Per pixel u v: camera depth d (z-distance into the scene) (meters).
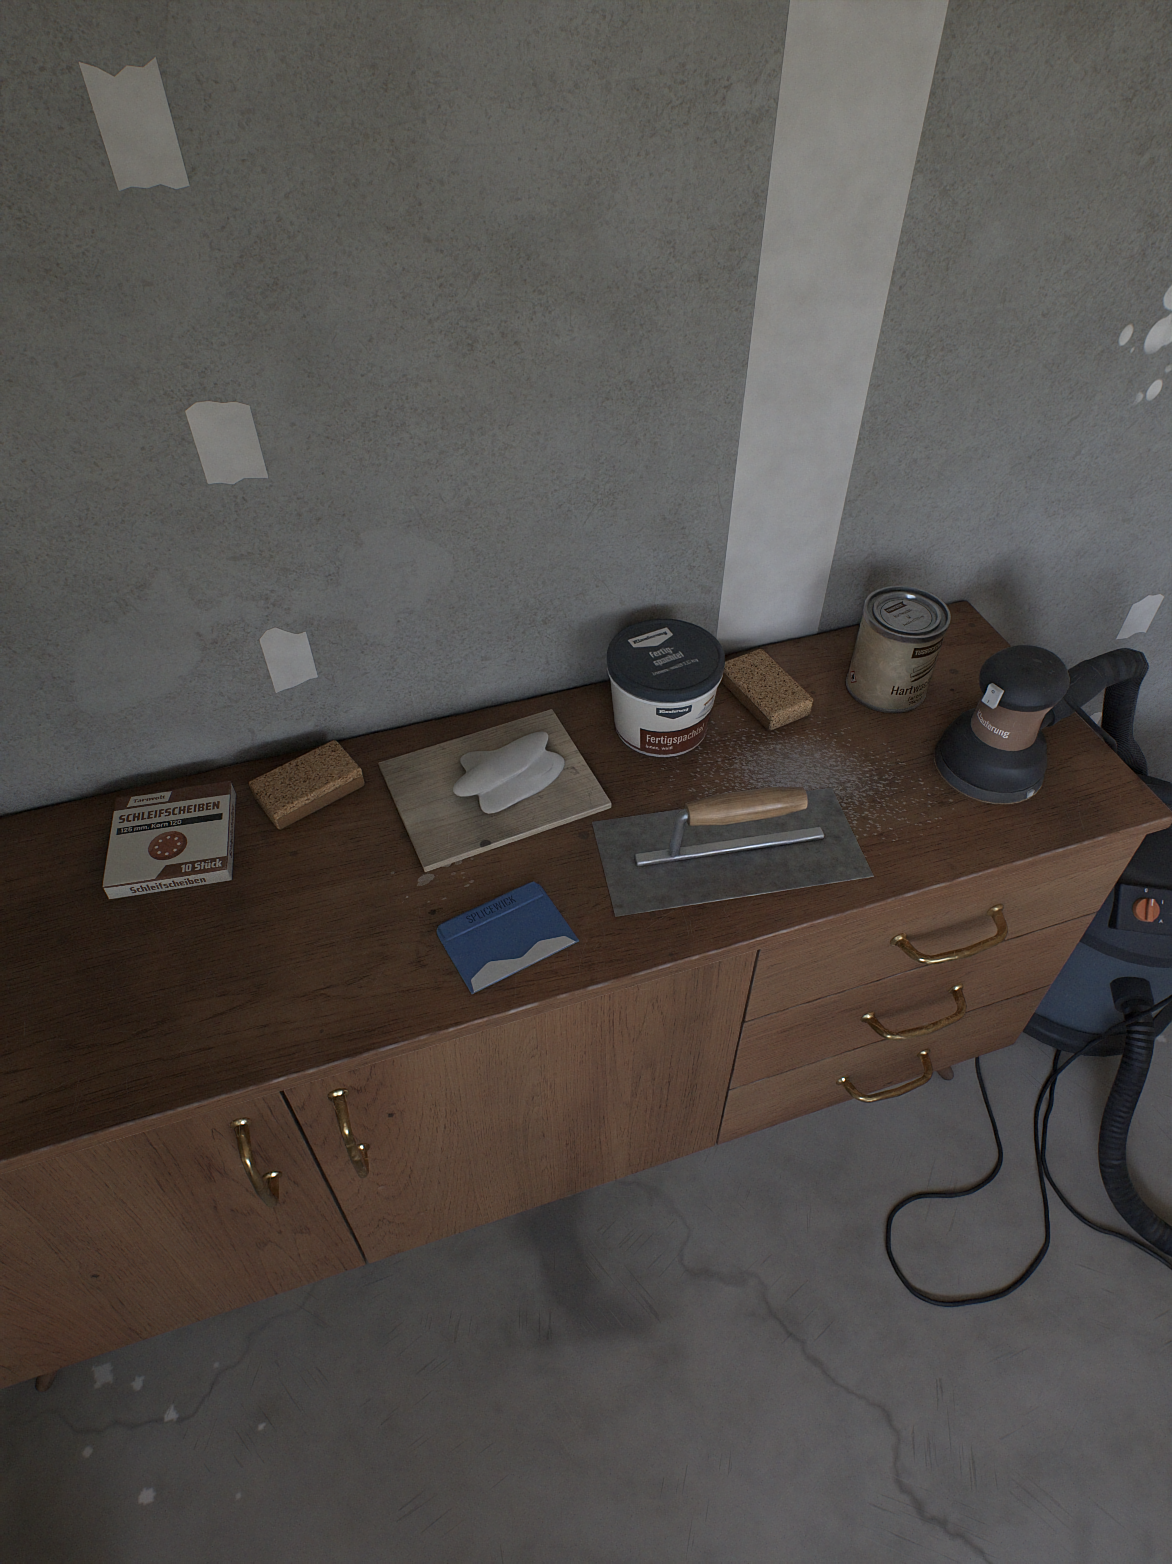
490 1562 1.263
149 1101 0.896
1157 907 1.428
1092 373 1.190
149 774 1.155
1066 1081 1.703
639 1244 1.523
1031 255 1.051
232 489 0.950
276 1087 0.917
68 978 0.982
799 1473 1.327
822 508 1.200
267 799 1.103
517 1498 1.308
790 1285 1.484
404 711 1.213
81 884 1.060
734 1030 1.174
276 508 0.978
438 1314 1.457
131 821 1.091
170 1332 1.440
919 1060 1.443
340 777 1.125
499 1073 1.062
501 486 1.041
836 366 1.069
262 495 0.964
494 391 0.966
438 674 1.189
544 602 1.165
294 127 0.766
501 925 1.022
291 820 1.111
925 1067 1.407
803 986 1.151
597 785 1.145
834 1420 1.368
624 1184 1.584
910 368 1.102
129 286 0.805
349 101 0.766
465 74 0.778
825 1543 1.276
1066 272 1.080
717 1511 1.299
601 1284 1.484
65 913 1.034
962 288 1.052
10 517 0.902
